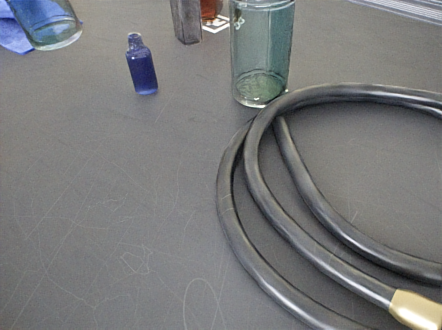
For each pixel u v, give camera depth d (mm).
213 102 448
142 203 332
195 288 269
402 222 304
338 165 357
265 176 350
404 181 337
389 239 292
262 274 257
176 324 250
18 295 271
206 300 262
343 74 483
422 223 302
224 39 579
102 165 373
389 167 352
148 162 373
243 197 332
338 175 347
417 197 323
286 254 286
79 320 255
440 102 381
